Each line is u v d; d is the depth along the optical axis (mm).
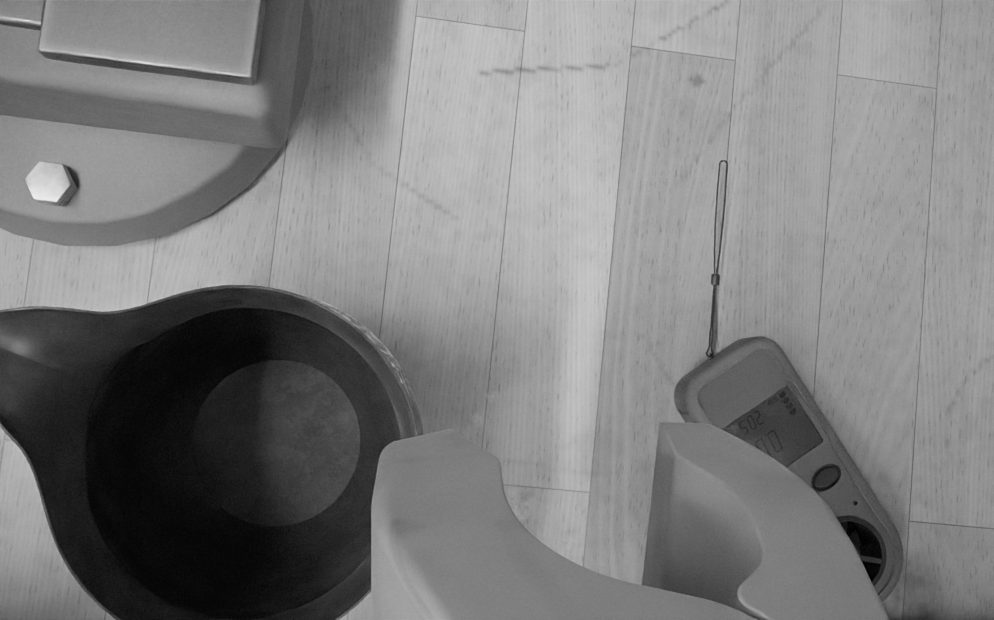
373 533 209
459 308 422
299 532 400
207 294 294
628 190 434
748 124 443
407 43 428
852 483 417
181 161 387
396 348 417
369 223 420
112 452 357
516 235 427
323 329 387
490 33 432
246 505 402
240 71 325
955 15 458
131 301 406
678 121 439
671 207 436
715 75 443
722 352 424
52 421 293
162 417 388
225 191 403
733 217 438
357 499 400
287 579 375
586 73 436
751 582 188
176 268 409
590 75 436
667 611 179
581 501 421
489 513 204
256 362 407
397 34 428
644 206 434
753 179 441
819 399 437
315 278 416
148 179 386
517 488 418
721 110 442
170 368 380
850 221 445
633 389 427
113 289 406
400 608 190
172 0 324
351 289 417
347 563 371
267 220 415
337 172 420
